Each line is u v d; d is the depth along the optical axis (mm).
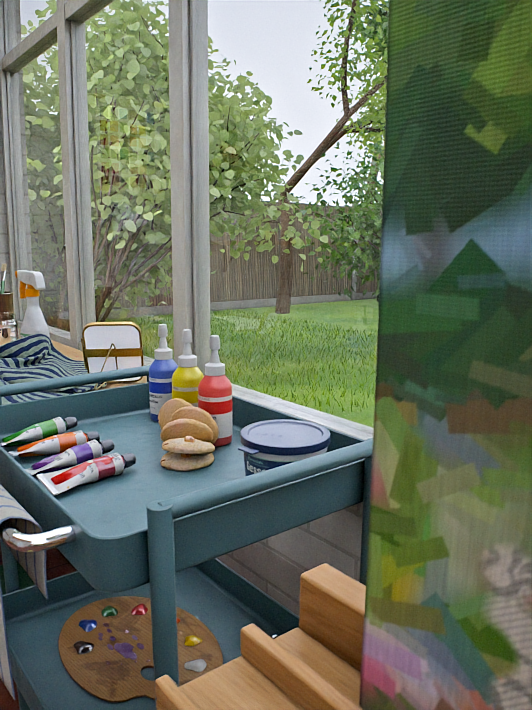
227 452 841
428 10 263
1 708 1380
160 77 3908
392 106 286
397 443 308
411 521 307
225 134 4118
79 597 1013
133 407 1027
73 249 1770
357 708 344
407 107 279
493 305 257
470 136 256
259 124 4425
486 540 273
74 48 1666
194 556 543
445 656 299
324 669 409
